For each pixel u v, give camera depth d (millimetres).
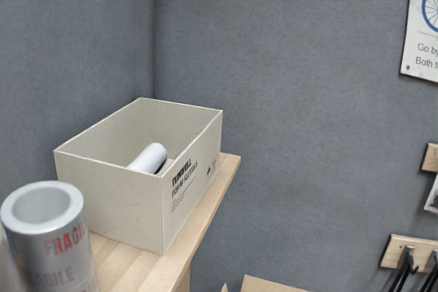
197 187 646
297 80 823
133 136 778
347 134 833
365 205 888
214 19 828
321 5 735
